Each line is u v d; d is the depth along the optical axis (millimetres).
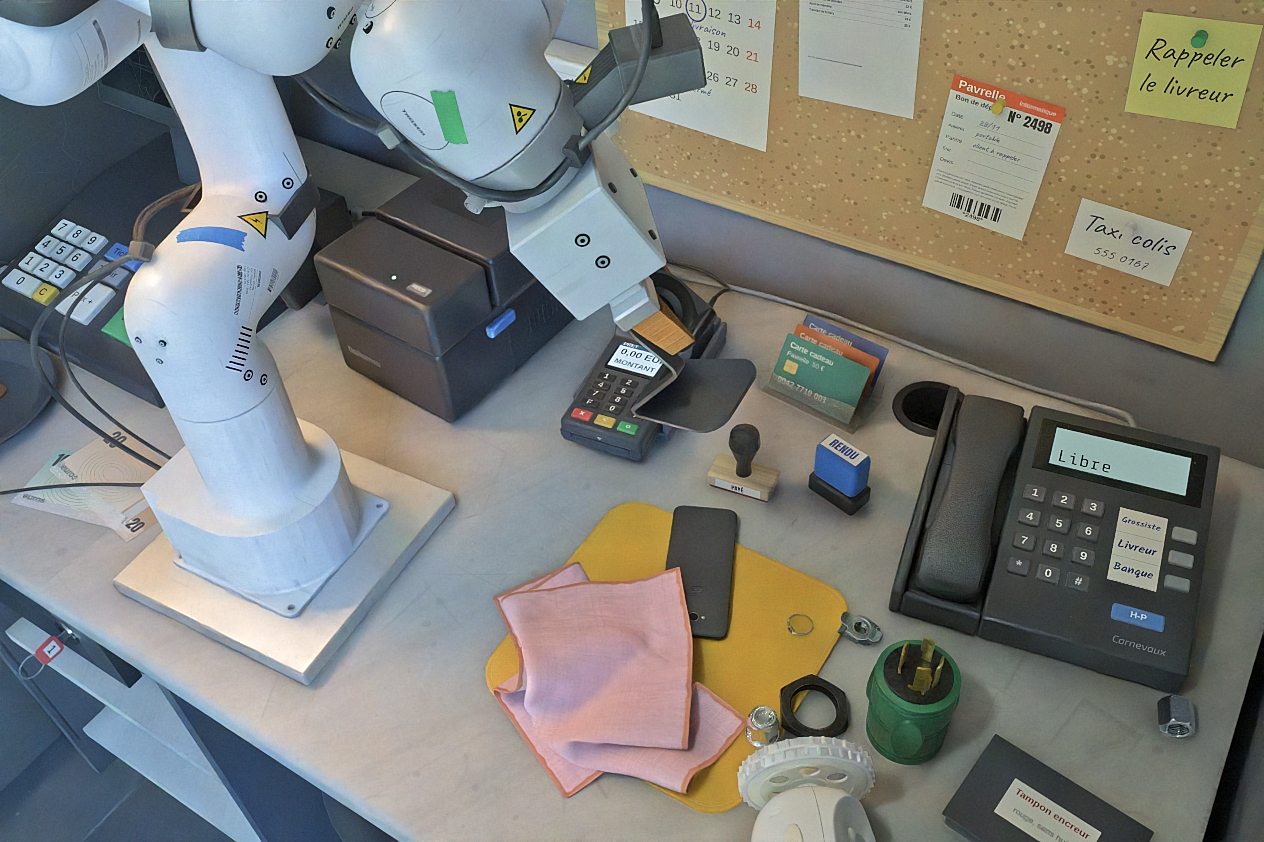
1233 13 752
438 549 930
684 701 791
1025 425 921
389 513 938
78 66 599
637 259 598
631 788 776
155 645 877
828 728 790
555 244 584
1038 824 729
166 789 1495
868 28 902
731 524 920
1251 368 925
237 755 1116
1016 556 845
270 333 1134
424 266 969
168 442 1032
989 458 867
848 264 1087
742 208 1097
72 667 1347
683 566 886
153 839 1553
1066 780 749
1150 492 857
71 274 1136
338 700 835
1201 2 758
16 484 1004
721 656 841
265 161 769
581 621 849
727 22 970
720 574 881
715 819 757
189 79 731
